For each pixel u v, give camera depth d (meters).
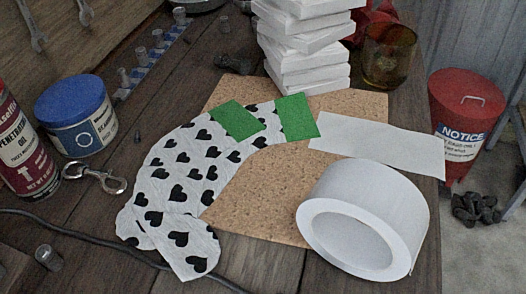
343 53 0.464
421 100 0.493
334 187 0.269
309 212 0.290
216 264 0.335
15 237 0.368
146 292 0.321
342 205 0.257
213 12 0.738
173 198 0.380
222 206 0.382
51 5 0.447
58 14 0.464
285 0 0.420
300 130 0.454
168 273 0.334
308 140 0.444
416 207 0.258
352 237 0.328
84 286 0.325
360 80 0.534
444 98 1.177
